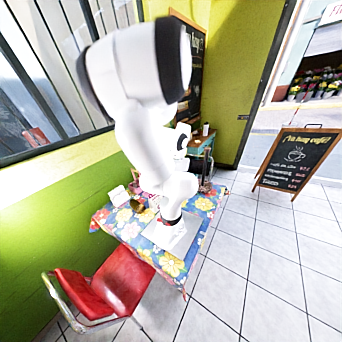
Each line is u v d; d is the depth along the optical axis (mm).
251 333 841
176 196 445
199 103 1921
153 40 159
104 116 238
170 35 155
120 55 173
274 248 1236
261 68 1486
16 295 724
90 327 412
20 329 800
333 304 898
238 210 1651
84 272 1094
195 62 1478
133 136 211
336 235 1260
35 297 816
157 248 634
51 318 963
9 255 644
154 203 787
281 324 856
